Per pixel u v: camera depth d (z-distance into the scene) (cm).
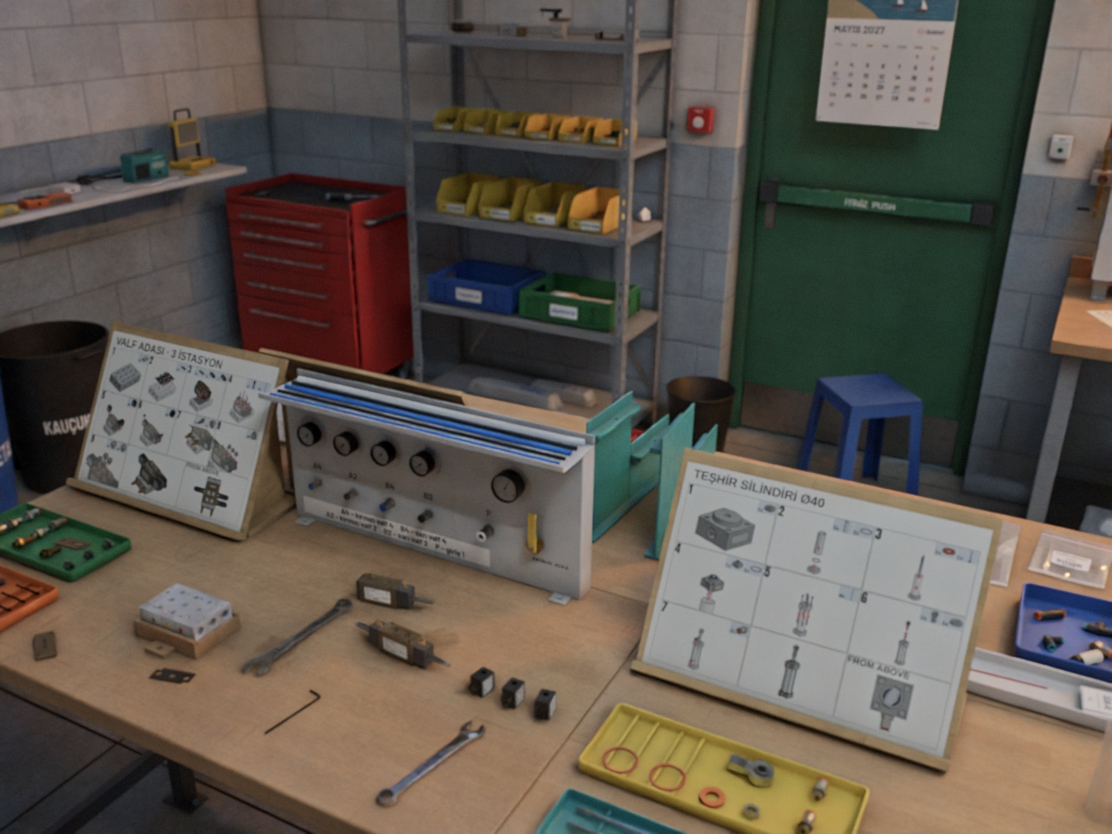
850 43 354.9
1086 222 340.7
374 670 150.2
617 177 413.7
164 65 427.8
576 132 389.2
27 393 364.2
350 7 444.0
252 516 188.7
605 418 181.0
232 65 460.4
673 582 149.8
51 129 387.9
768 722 140.7
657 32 385.4
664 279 419.9
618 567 176.6
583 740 137.0
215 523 185.8
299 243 433.3
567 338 451.8
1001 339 366.4
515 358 468.7
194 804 242.3
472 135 398.2
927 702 134.0
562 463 153.9
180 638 151.9
